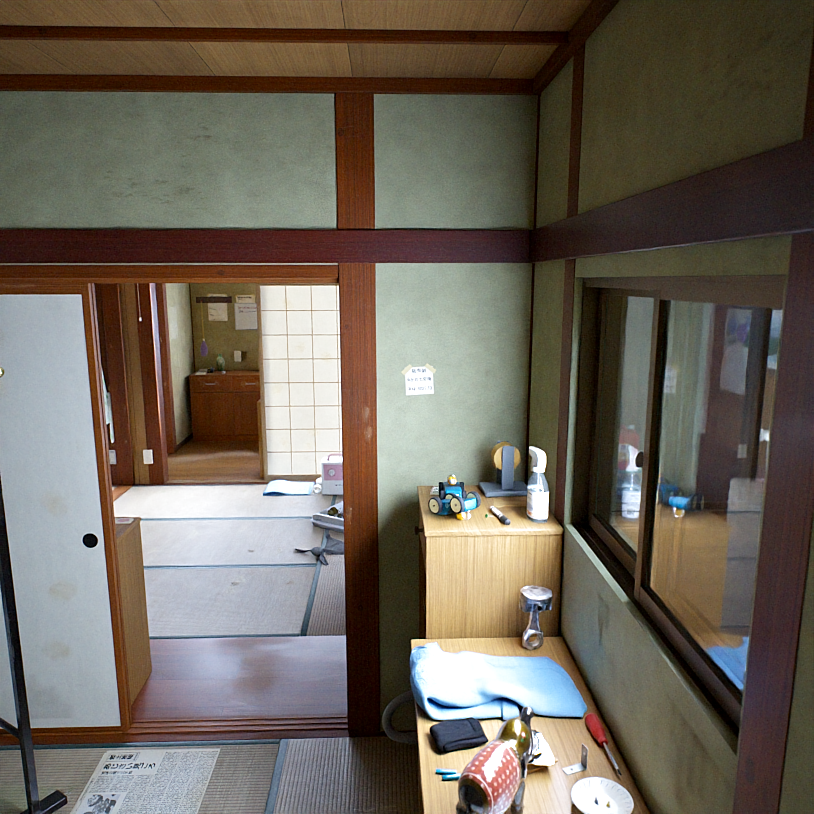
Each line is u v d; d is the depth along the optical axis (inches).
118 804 91.78
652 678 53.31
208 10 65.92
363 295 93.65
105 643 103.90
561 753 60.00
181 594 153.45
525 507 86.17
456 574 79.43
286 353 231.51
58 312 94.28
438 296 94.33
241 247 91.35
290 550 178.34
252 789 94.69
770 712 36.80
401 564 101.69
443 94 89.23
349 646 103.60
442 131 90.23
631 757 58.02
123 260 91.15
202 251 91.27
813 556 33.12
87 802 92.14
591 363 75.21
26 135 88.58
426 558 78.95
